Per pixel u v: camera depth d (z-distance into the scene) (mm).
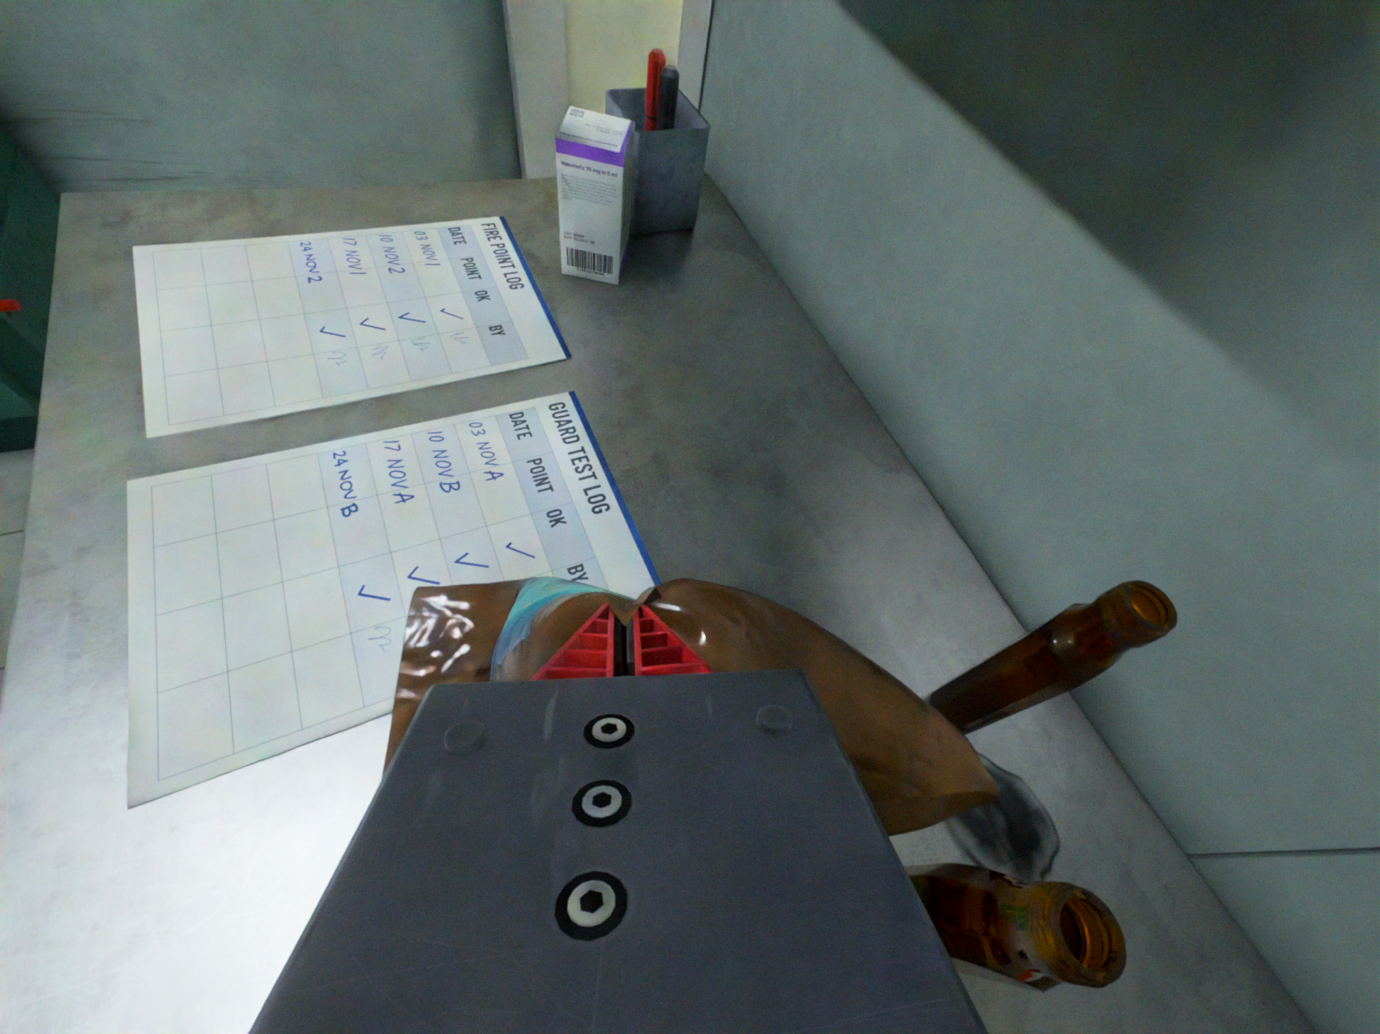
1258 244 266
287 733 319
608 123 483
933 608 432
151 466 388
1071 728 400
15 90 1221
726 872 72
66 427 393
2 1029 249
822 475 481
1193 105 275
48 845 282
